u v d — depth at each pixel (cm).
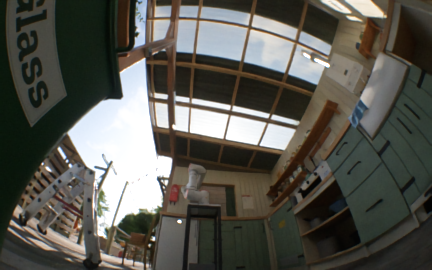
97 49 13.8
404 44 29.3
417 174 22.1
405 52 32.5
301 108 228.7
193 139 279.5
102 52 15.1
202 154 326.0
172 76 188.7
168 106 217.3
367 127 61.0
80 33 9.6
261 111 244.8
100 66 15.7
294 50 168.5
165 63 192.6
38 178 113.5
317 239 106.5
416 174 22.8
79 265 40.5
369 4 40.4
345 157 81.2
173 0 122.1
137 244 182.2
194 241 151.1
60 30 6.5
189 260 131.5
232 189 289.1
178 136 278.9
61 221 152.9
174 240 147.4
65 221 161.6
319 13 128.4
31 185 94.9
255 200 263.8
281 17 147.1
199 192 152.7
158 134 297.2
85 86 13.7
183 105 235.3
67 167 195.6
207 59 199.8
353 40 101.6
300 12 135.0
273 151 282.2
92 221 71.7
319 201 125.5
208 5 148.4
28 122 5.7
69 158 203.1
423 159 19.4
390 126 44.5
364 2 43.2
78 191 99.6
